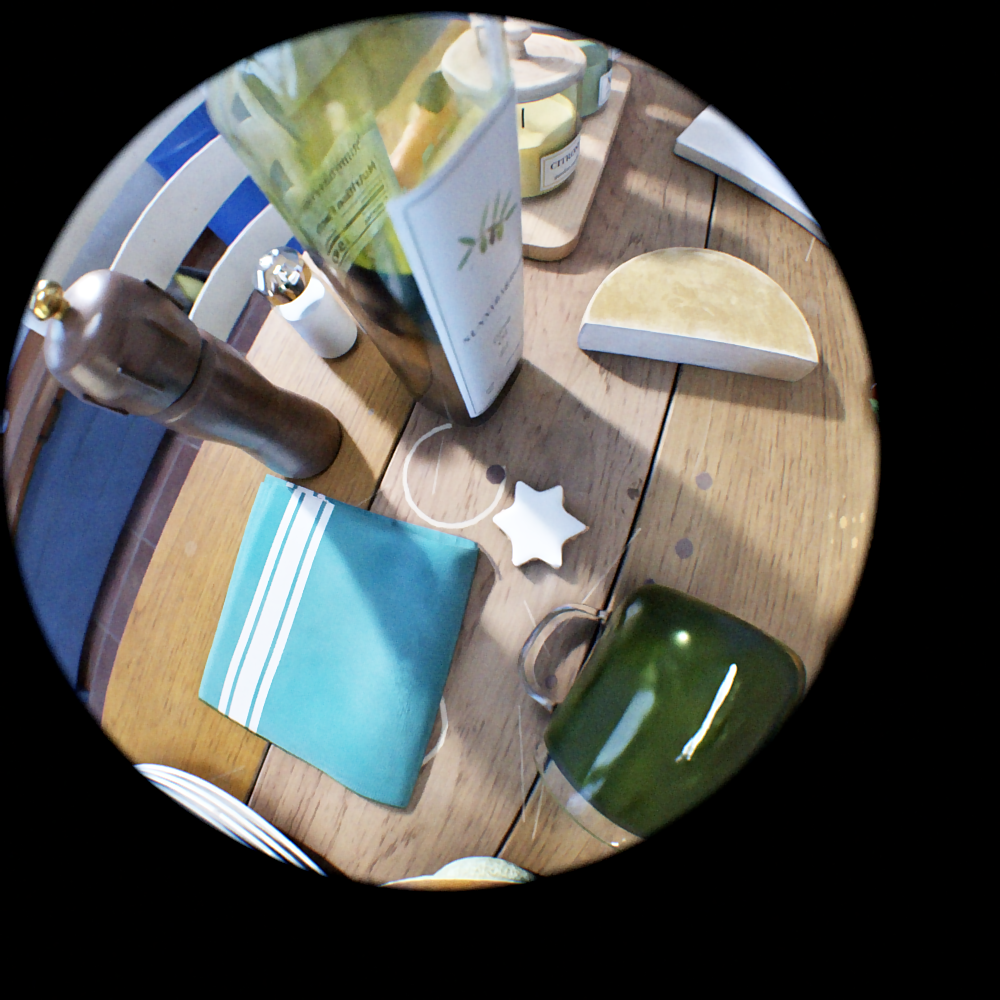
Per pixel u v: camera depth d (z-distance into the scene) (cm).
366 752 19.4
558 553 20.6
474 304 13.2
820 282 21.8
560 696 19.6
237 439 18.8
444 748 20.1
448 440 24.6
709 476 20.8
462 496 23.5
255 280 20.5
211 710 23.3
